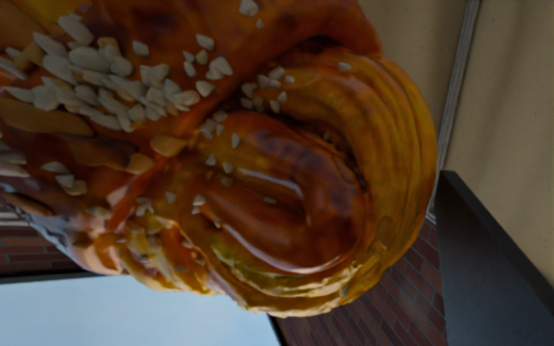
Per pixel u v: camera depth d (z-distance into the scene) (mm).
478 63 905
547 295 70
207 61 76
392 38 840
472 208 94
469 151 969
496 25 862
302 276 87
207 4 75
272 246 79
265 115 84
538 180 796
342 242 78
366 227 84
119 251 91
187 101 76
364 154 84
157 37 75
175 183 85
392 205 86
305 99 84
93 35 75
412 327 1590
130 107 77
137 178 81
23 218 88
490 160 896
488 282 86
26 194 84
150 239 87
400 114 93
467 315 96
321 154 79
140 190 84
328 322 2362
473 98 932
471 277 93
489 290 85
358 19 93
